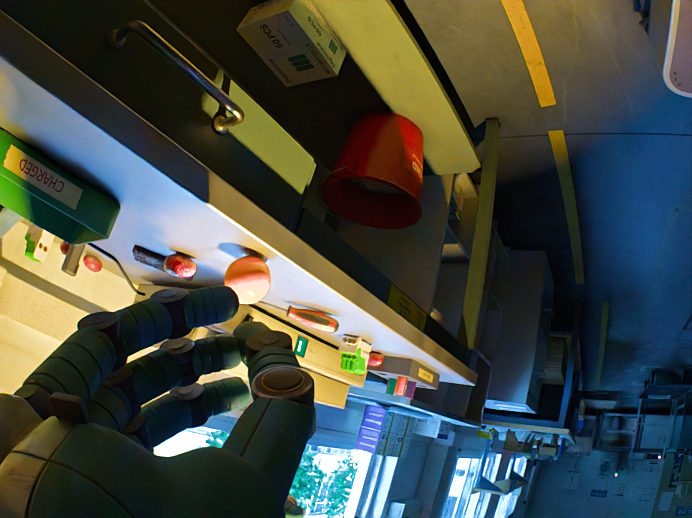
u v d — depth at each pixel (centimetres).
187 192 34.1
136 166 31.4
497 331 182.0
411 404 110.1
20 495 8.2
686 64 47.4
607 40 76.4
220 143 39.0
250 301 43.6
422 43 100.7
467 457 316.2
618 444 619.4
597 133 108.1
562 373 239.7
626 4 63.7
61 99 23.6
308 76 88.5
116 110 27.5
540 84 100.0
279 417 20.1
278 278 51.4
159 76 32.5
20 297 64.3
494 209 169.1
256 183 43.1
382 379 98.6
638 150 106.3
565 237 171.1
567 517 611.4
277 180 45.6
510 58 95.6
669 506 385.3
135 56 30.2
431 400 132.8
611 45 77.1
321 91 104.7
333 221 138.3
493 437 242.7
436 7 87.8
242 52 95.7
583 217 152.3
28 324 65.6
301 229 49.5
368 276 61.3
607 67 84.2
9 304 62.2
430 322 79.5
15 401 12.9
